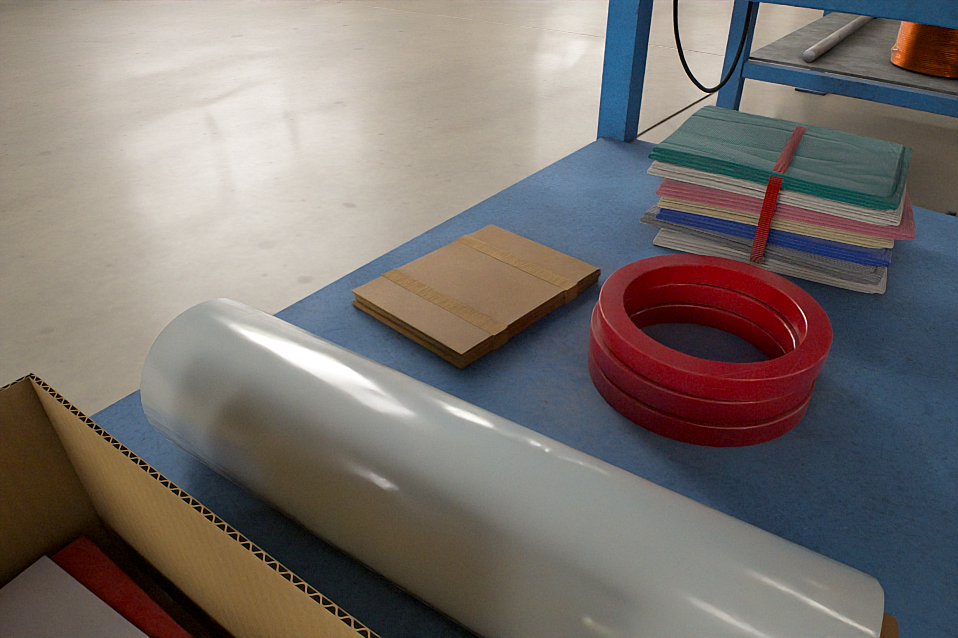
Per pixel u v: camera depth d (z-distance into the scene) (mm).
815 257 669
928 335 606
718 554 282
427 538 321
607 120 1044
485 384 548
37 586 342
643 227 790
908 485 454
